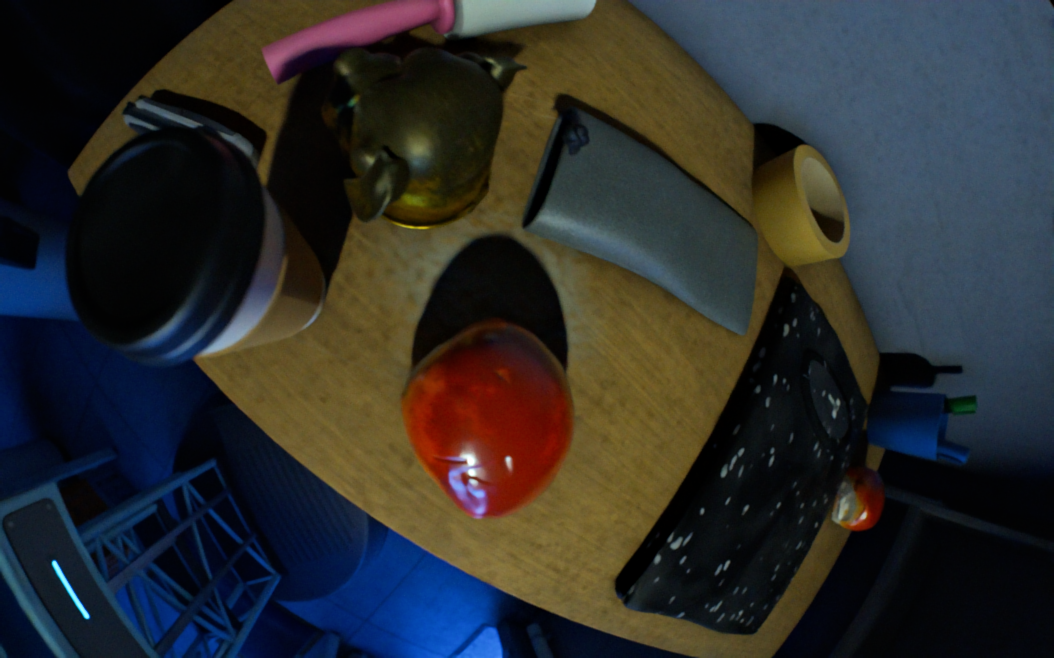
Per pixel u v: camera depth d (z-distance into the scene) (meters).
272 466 0.608
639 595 0.183
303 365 0.153
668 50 0.219
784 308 0.225
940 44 0.070
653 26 0.217
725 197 0.225
